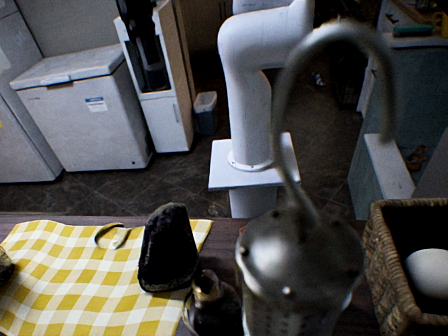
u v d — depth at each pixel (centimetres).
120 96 195.3
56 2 206.8
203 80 352.1
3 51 202.3
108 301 43.2
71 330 41.2
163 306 40.8
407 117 140.6
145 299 42.1
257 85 55.9
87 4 204.1
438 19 118.7
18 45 214.1
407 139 149.2
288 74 9.6
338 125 231.6
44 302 45.6
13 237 58.4
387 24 168.2
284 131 241.5
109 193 233.5
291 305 15.0
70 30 220.5
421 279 30.0
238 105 59.2
